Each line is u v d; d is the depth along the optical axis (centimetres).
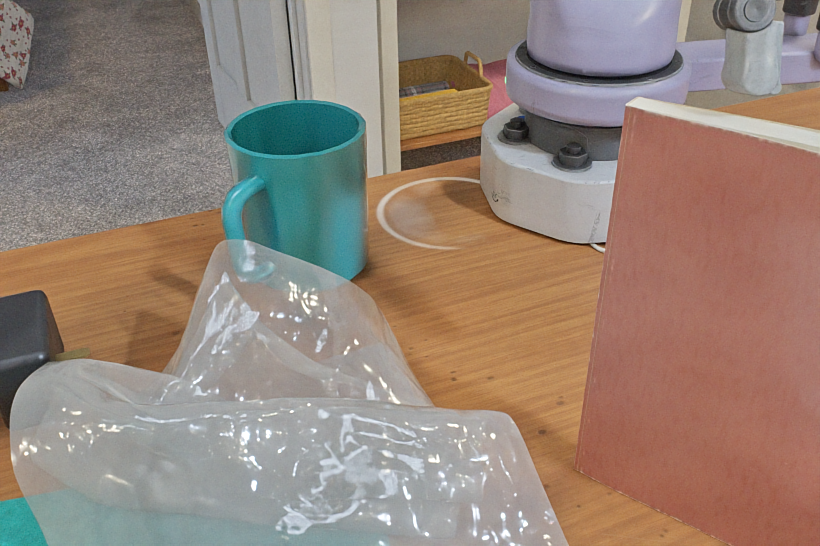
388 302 48.0
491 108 237.4
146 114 290.6
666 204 27.7
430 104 224.6
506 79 53.6
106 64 335.3
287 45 196.8
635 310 30.6
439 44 261.9
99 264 51.9
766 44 24.4
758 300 27.4
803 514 30.5
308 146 50.8
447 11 256.9
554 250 52.4
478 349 44.2
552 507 35.2
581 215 51.2
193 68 329.6
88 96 306.0
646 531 34.1
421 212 56.8
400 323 46.3
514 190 53.1
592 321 46.1
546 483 36.3
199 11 375.9
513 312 47.0
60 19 389.4
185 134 275.6
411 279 49.9
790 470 29.9
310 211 44.9
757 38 24.4
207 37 263.4
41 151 266.2
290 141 50.5
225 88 259.2
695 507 33.6
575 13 47.6
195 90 309.3
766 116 69.6
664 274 29.1
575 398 40.9
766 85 24.8
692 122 25.8
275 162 43.0
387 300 48.2
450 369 42.9
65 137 275.2
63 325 46.6
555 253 52.1
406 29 254.7
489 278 49.9
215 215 57.0
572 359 43.4
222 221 42.8
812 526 30.5
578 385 41.7
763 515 31.7
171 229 55.5
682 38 237.3
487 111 234.1
